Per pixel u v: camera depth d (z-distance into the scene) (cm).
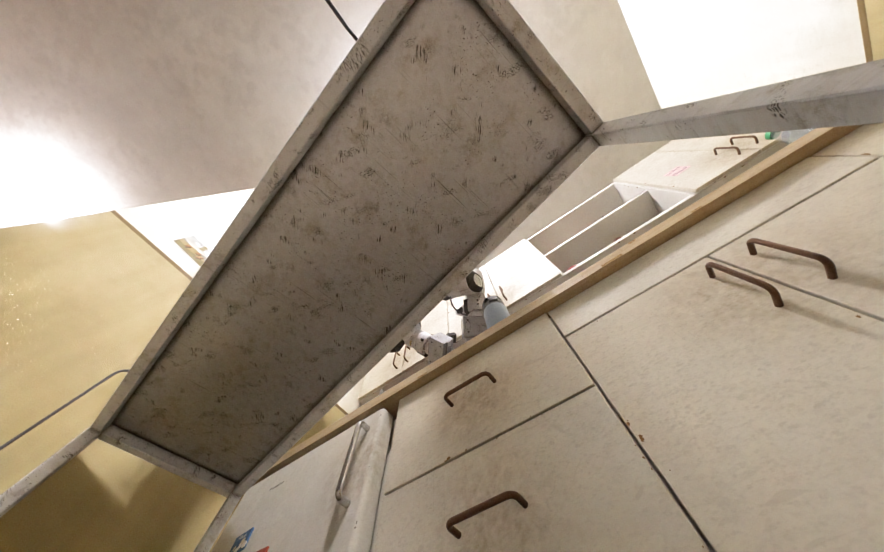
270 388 64.4
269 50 160.5
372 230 52.4
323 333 59.7
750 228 51.0
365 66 42.6
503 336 69.0
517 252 164.6
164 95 166.8
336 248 53.4
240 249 53.0
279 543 56.8
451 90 44.9
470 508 38.3
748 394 33.3
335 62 163.2
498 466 44.3
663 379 40.1
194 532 72.7
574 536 32.5
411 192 50.2
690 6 126.4
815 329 34.3
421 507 46.7
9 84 163.0
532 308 67.1
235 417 67.1
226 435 69.0
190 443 69.6
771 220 49.7
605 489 34.1
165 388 63.7
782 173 56.6
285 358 61.7
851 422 27.1
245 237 52.2
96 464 66.0
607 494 33.6
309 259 54.0
